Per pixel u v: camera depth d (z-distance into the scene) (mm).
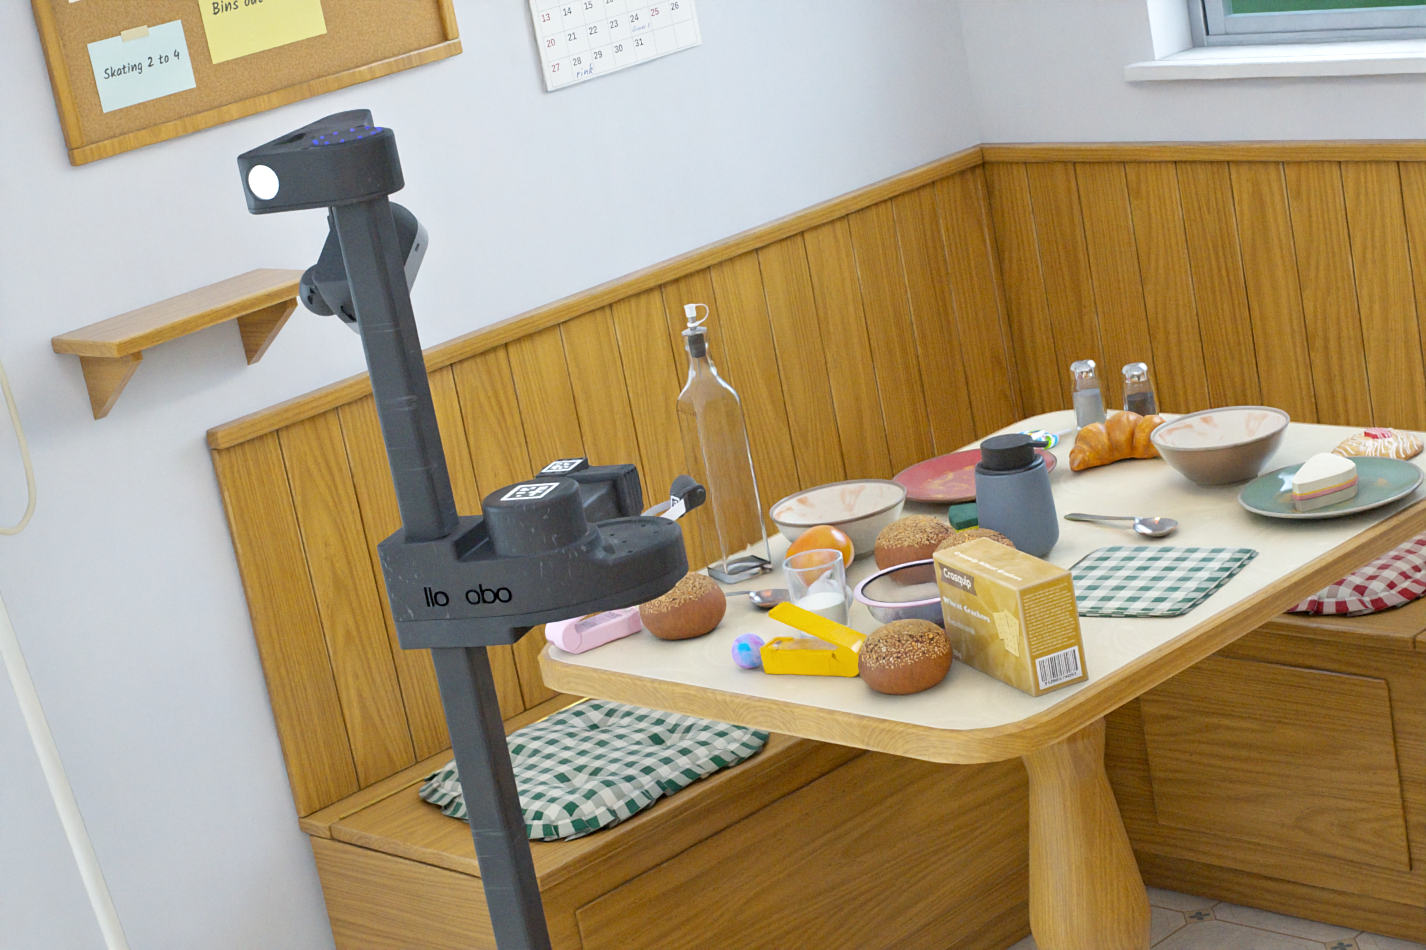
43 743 3414
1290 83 4152
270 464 3729
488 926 3583
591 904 3566
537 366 4006
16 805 3544
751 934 3749
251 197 2572
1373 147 4051
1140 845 4190
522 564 2596
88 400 3568
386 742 3882
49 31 3476
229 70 3655
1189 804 4091
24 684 3406
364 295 2581
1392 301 4126
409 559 2630
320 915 3854
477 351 3918
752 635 3123
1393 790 3834
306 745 3797
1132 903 3421
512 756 3806
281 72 3706
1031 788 3421
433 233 3895
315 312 2757
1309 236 4189
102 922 3442
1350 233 4139
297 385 3769
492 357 3953
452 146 3905
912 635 2965
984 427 4613
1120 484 3513
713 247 4187
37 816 3564
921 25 4479
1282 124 4183
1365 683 3810
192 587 3686
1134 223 4401
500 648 3999
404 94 3847
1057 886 3412
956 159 4505
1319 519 3262
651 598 2650
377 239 2562
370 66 3786
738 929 3733
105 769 3622
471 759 2694
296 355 3765
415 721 3912
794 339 4324
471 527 2641
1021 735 2848
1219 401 4396
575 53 4023
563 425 4044
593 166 4069
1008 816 4062
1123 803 4187
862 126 4411
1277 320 4275
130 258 3593
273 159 2551
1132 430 3579
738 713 3061
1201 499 3404
